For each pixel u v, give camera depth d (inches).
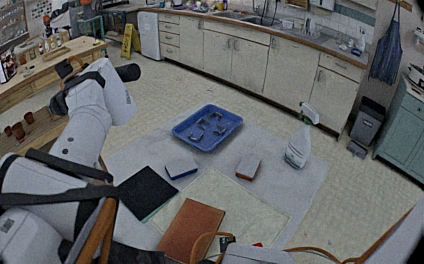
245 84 103.52
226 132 40.81
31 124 72.55
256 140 39.96
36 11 153.30
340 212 56.14
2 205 4.60
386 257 2.11
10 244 3.37
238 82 105.87
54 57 64.45
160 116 94.14
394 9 53.83
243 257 11.48
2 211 4.73
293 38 75.20
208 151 37.70
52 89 116.19
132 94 108.49
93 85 11.76
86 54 67.64
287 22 82.20
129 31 138.85
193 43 113.71
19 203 5.03
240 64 100.01
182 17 109.72
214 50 106.49
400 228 2.67
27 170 6.14
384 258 2.13
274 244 24.31
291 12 91.17
